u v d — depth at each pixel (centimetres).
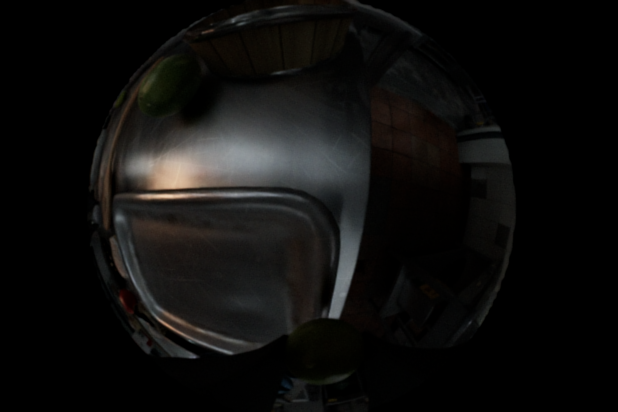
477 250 66.5
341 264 9.8
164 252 9.4
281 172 8.8
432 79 73.5
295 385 15.4
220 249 9.4
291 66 6.8
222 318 10.6
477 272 57.4
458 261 72.0
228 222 8.9
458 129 84.0
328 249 7.3
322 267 7.5
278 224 8.9
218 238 9.3
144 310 8.8
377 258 100.9
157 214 8.5
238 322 10.6
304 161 8.7
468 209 88.5
